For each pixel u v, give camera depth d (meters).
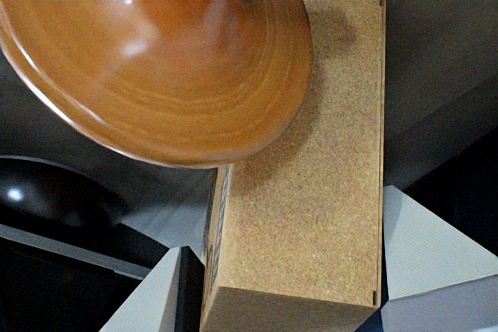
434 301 0.128
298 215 0.147
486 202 0.203
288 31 0.142
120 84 0.118
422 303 0.129
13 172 0.258
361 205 0.150
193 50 0.123
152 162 0.121
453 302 0.127
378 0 0.173
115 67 0.118
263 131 0.131
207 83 0.125
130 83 0.119
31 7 0.116
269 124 0.132
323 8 0.169
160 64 0.121
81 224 0.265
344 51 0.165
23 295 0.228
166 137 0.120
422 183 0.237
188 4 0.120
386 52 0.193
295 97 0.138
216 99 0.126
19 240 0.229
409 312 0.129
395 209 0.158
